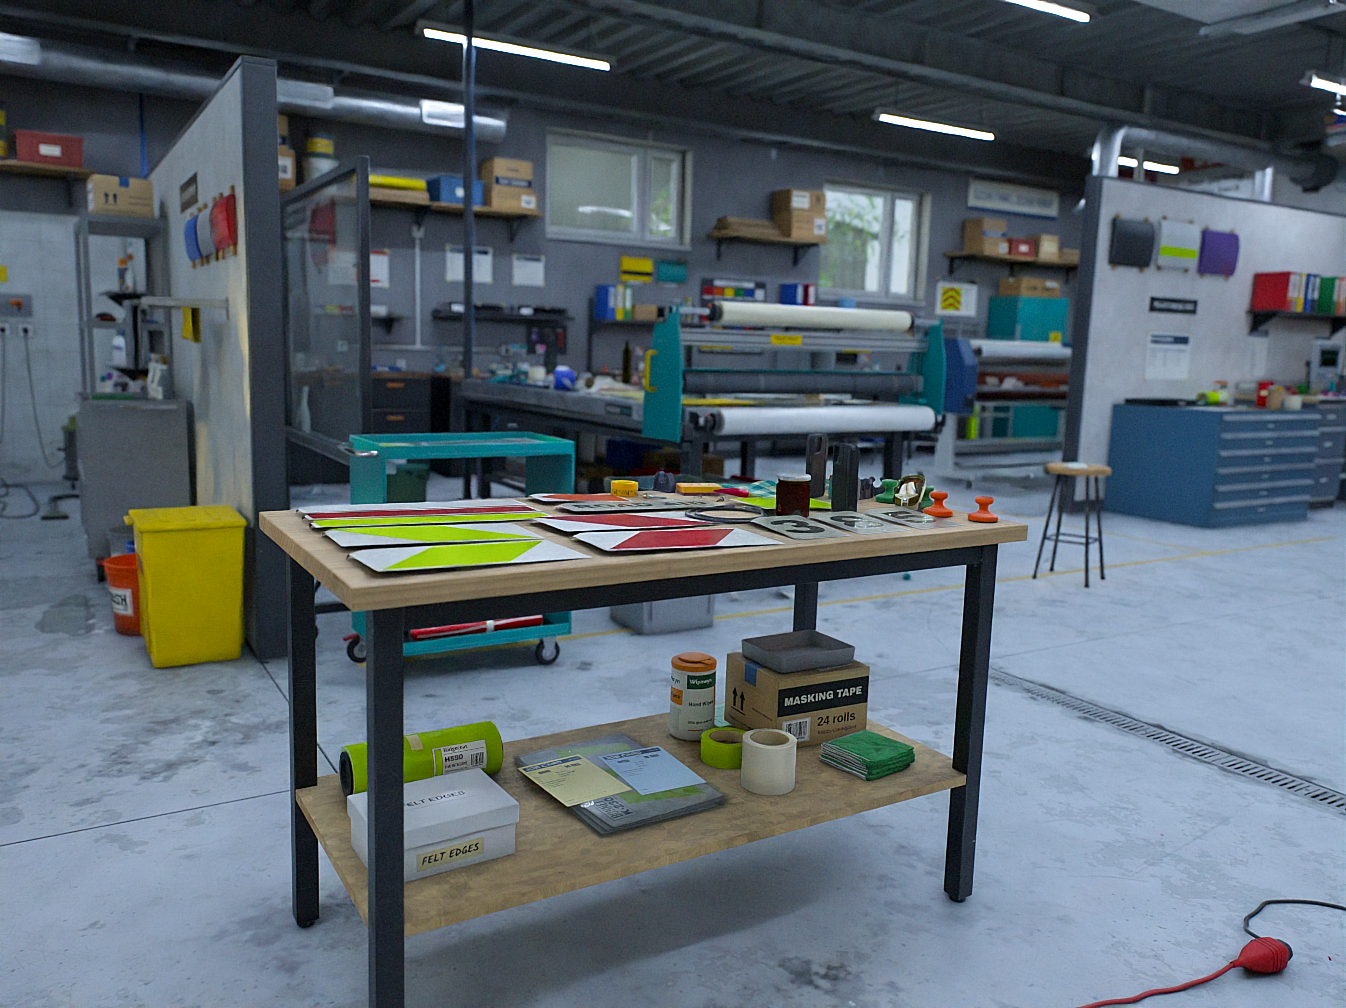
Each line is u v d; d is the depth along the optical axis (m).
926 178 12.066
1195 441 7.525
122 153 7.886
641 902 2.257
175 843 2.458
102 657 3.820
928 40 8.208
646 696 3.569
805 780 2.189
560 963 2.028
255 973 1.971
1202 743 3.301
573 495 2.336
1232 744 3.301
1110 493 8.137
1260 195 10.128
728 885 2.339
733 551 1.792
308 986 1.936
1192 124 10.033
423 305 9.224
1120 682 3.890
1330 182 10.525
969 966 2.062
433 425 9.229
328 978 1.962
